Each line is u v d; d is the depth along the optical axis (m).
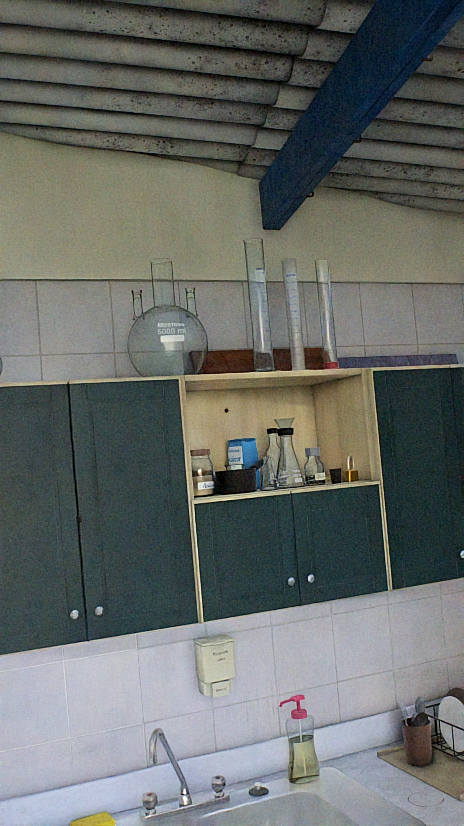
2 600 1.871
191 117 2.147
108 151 2.386
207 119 2.164
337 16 1.638
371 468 2.309
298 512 2.185
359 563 2.246
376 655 2.614
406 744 2.388
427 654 2.690
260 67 1.874
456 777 2.265
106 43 1.797
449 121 2.112
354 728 2.541
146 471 2.030
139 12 1.675
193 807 2.199
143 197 2.417
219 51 1.835
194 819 2.146
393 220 2.762
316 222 2.642
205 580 2.067
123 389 2.024
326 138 1.899
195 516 2.071
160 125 2.215
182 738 2.342
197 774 2.331
